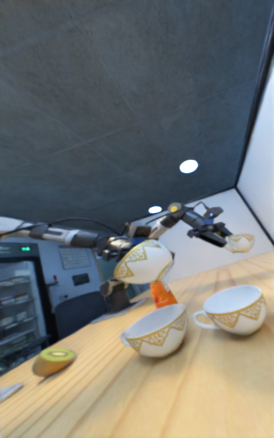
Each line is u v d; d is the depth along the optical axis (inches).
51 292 81.96
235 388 5.06
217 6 32.35
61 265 94.32
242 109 59.68
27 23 27.54
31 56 31.31
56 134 47.69
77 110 43.10
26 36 28.83
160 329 7.56
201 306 13.87
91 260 117.27
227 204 42.93
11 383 10.39
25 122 42.13
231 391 5.00
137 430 4.69
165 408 5.12
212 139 70.85
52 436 5.39
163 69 39.98
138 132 55.68
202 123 60.39
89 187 77.57
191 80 44.47
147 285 160.79
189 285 25.94
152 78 41.16
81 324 59.59
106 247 14.72
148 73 39.85
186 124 58.59
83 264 108.59
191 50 37.95
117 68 37.08
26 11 26.40
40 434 5.63
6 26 27.20
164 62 38.66
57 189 71.97
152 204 122.01
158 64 38.69
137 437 4.49
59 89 37.59
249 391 4.82
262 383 4.94
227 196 43.48
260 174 26.98
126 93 42.70
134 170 75.41
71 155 56.55
